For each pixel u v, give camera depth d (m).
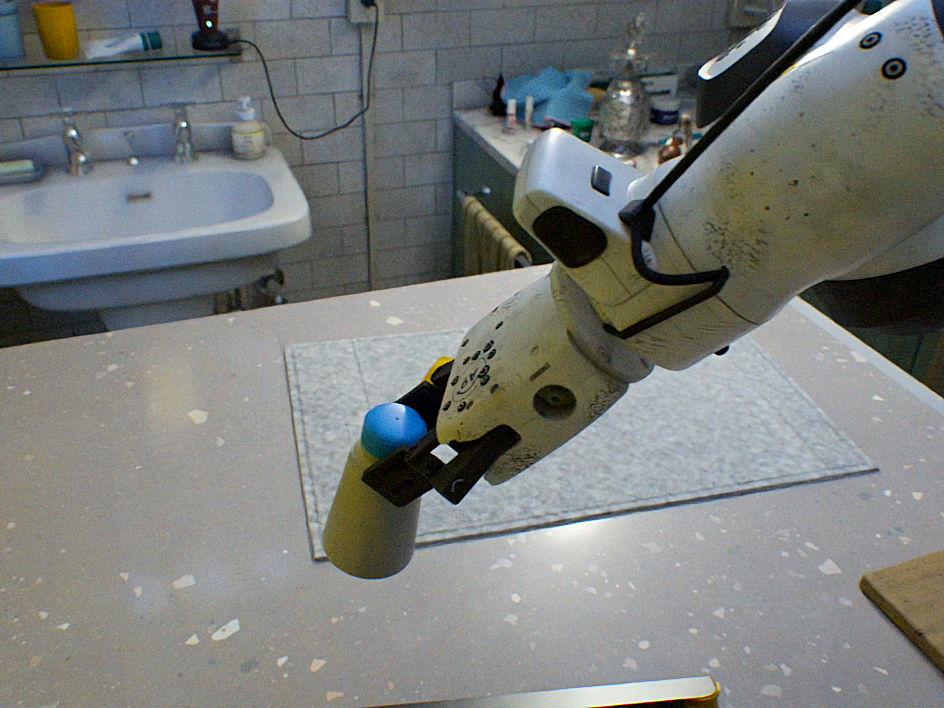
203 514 0.865
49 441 0.957
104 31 1.657
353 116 1.905
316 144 1.908
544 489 0.900
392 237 2.087
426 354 1.114
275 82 1.812
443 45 1.894
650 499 0.891
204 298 1.619
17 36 1.535
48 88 1.674
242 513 0.867
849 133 0.333
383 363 1.094
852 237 0.352
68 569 0.800
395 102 1.921
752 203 0.359
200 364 1.091
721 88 0.407
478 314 1.211
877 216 0.344
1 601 0.767
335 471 0.918
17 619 0.751
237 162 1.762
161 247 1.463
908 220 0.347
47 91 1.676
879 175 0.334
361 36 1.813
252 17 1.734
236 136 1.752
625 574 0.809
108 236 1.715
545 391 0.438
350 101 1.886
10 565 0.803
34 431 0.971
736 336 0.403
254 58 1.774
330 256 2.056
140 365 1.087
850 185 0.338
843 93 0.335
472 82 1.938
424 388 0.537
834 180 0.340
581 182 0.393
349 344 1.130
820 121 0.339
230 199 1.757
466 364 0.483
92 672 0.708
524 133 1.827
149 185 1.705
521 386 0.427
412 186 2.037
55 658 0.718
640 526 0.863
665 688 0.497
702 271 0.374
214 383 1.057
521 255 1.595
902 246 0.426
